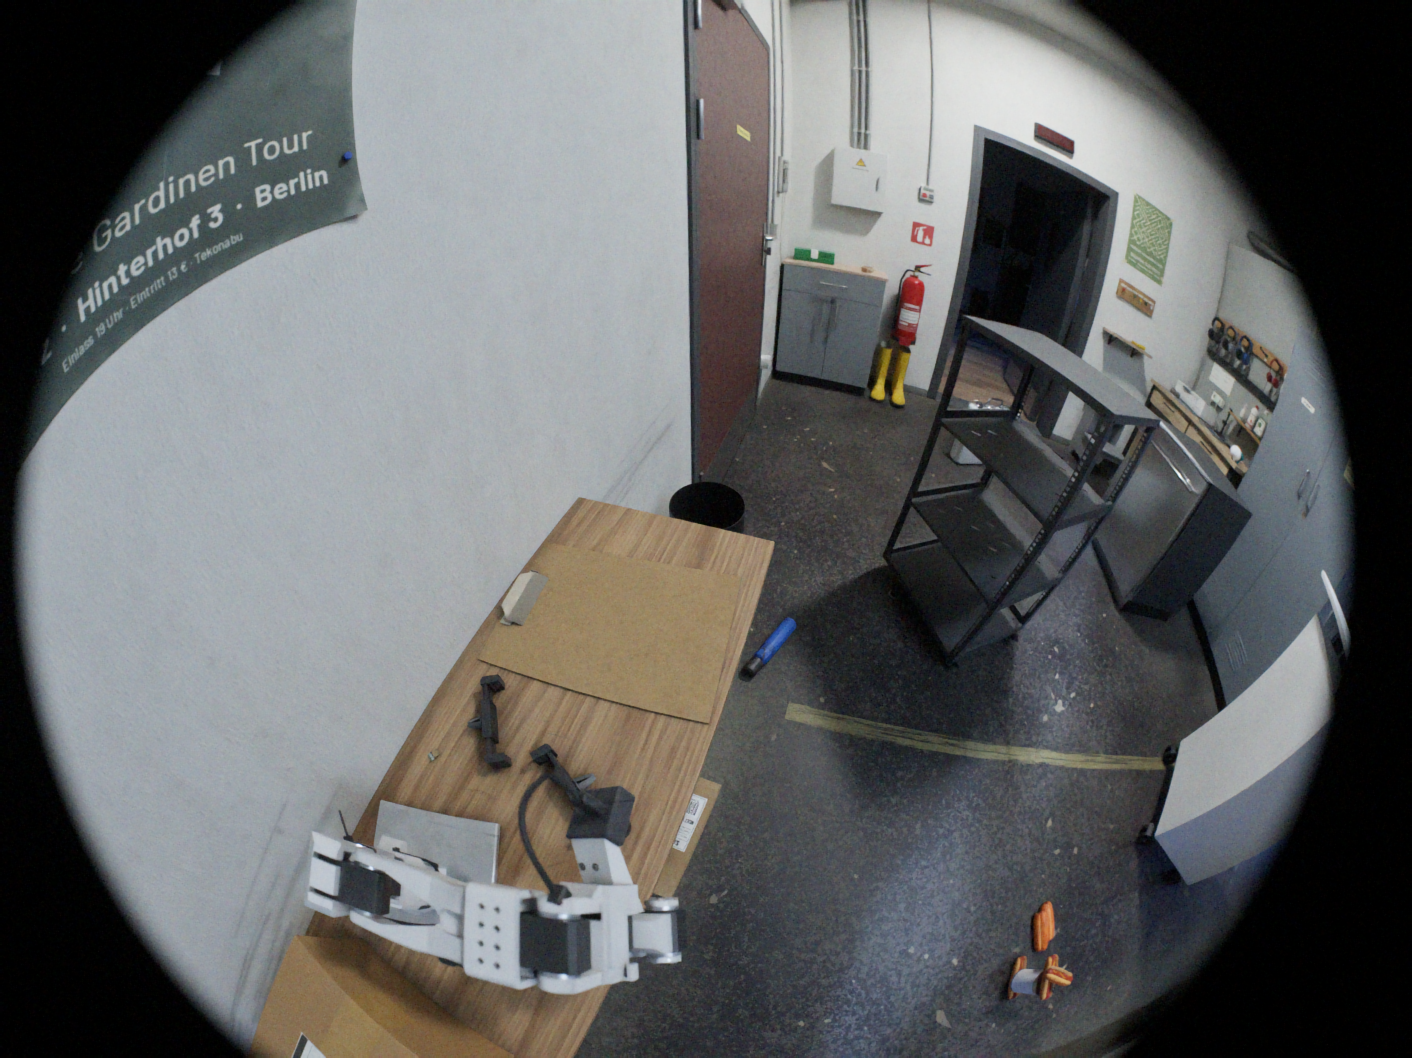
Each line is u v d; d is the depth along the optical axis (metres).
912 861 0.813
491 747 0.417
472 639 0.539
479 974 0.103
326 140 0.130
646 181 0.615
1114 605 1.318
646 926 0.171
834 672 1.258
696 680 0.497
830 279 2.122
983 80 0.867
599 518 0.708
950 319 2.214
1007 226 3.961
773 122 1.288
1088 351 1.811
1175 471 0.890
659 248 0.763
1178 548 0.938
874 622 1.382
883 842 0.868
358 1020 0.100
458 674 0.500
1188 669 0.964
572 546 0.663
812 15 0.937
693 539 0.669
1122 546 1.302
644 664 0.513
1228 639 0.775
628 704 0.476
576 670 0.507
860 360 2.422
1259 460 0.571
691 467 1.416
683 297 0.964
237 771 0.189
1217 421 1.072
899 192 1.760
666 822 0.380
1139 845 0.561
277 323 0.187
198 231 0.076
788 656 1.308
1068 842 0.704
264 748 0.226
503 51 0.206
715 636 0.540
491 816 0.373
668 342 0.958
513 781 0.405
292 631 0.267
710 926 0.750
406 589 0.412
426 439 0.394
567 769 0.420
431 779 0.395
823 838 0.900
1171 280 1.001
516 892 0.137
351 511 0.321
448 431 0.423
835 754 1.069
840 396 2.608
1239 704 0.403
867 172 1.682
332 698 0.317
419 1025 0.140
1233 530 0.693
